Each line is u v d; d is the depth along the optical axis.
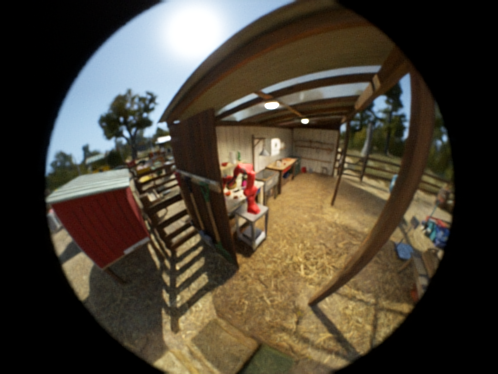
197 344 0.429
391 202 0.355
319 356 0.410
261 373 0.292
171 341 0.563
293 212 2.865
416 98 0.139
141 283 1.159
